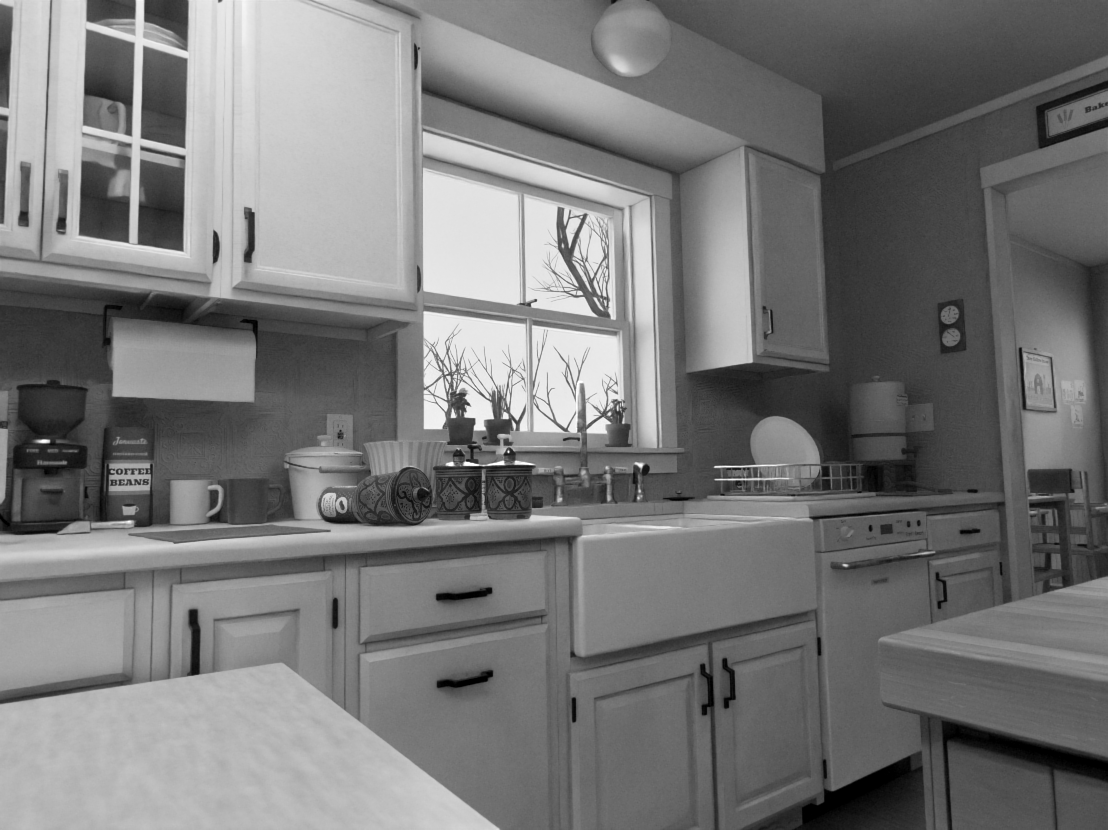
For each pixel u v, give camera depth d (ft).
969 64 8.719
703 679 5.890
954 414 9.853
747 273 8.358
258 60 5.158
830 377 10.907
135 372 5.032
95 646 3.495
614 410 8.411
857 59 8.568
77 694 3.309
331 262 5.373
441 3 6.068
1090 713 1.205
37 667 3.357
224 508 5.473
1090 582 2.154
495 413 7.450
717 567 6.001
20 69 4.310
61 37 4.446
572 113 7.660
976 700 1.344
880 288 10.745
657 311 8.769
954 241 9.933
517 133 7.705
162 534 4.173
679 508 8.054
